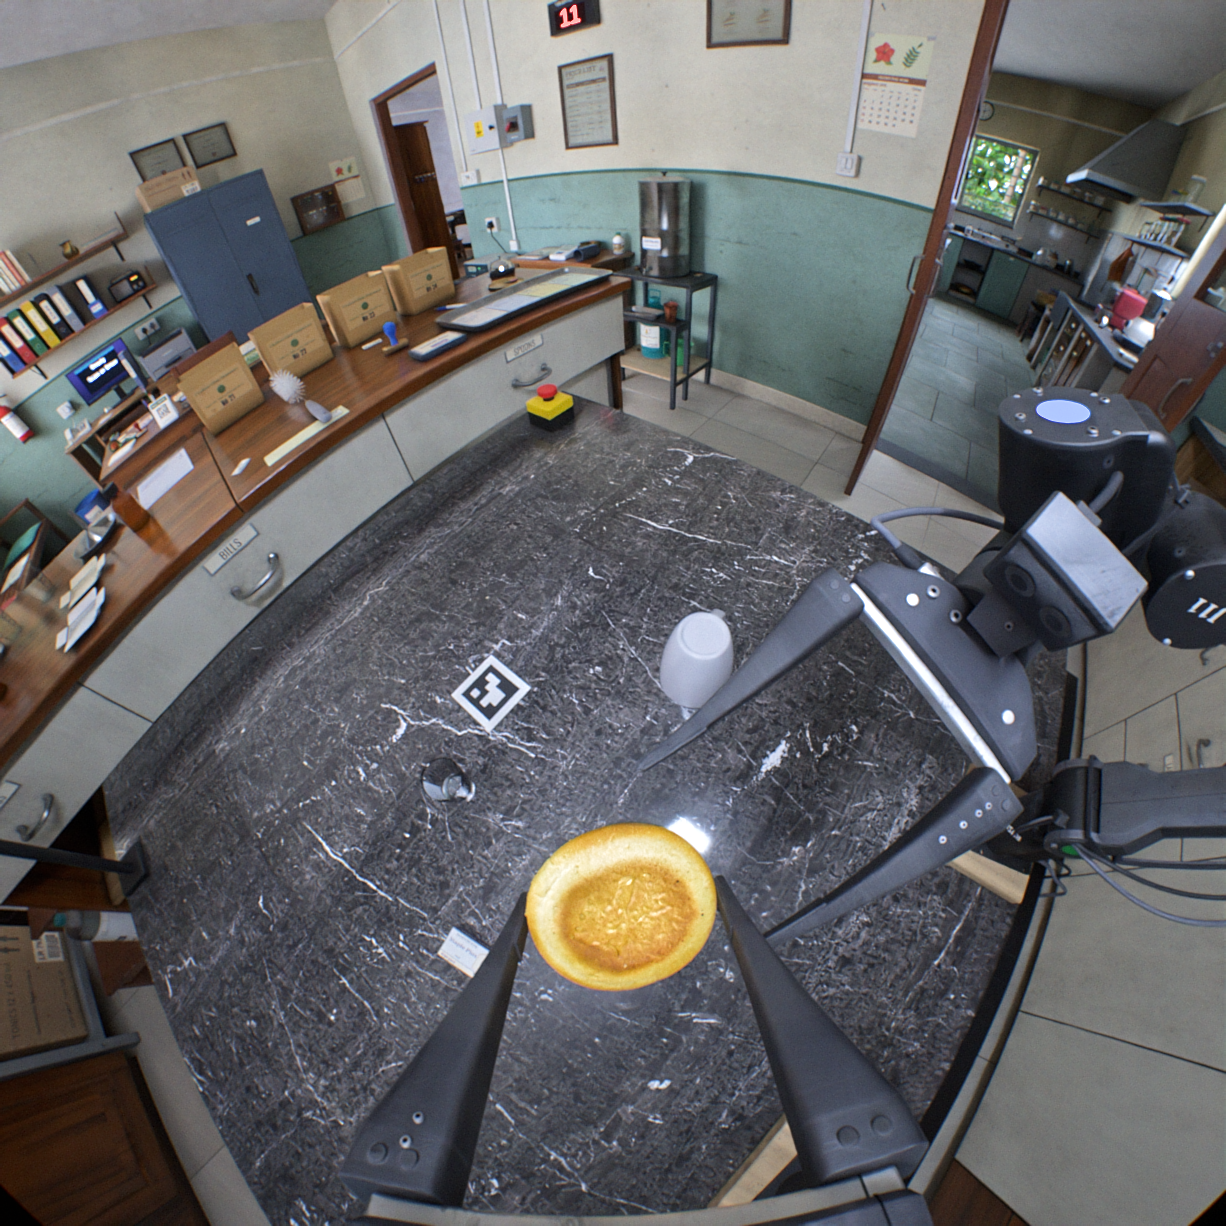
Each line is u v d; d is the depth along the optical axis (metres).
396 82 1.694
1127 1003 0.343
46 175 0.874
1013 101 2.189
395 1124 0.050
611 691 0.514
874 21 0.650
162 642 0.518
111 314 1.630
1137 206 1.721
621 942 0.133
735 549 0.633
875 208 1.177
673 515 0.680
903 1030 0.254
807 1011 0.080
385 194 2.622
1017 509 0.142
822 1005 0.288
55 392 1.527
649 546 0.644
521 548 0.657
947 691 0.149
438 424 0.833
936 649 0.150
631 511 0.690
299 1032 0.265
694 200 1.598
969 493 1.763
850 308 1.561
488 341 0.795
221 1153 0.413
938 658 0.149
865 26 0.672
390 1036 0.278
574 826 0.422
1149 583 0.111
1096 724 0.909
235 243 1.887
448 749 0.477
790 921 0.132
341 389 0.732
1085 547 0.084
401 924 0.355
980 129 2.643
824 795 0.420
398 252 3.119
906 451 1.960
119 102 0.935
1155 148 1.226
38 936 0.447
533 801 0.439
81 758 0.416
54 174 0.904
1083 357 1.660
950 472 1.859
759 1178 0.179
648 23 0.987
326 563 0.669
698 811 0.424
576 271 1.062
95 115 0.887
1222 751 0.429
